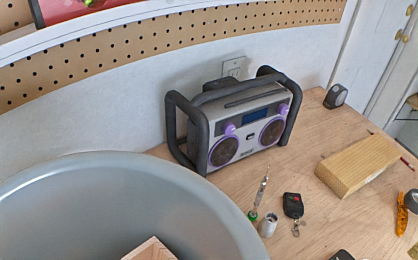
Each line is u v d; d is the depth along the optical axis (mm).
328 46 664
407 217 539
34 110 406
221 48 510
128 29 364
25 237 267
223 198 213
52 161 233
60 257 321
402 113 1508
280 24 498
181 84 535
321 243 512
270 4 444
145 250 298
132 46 391
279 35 553
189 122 489
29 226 263
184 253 302
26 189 234
